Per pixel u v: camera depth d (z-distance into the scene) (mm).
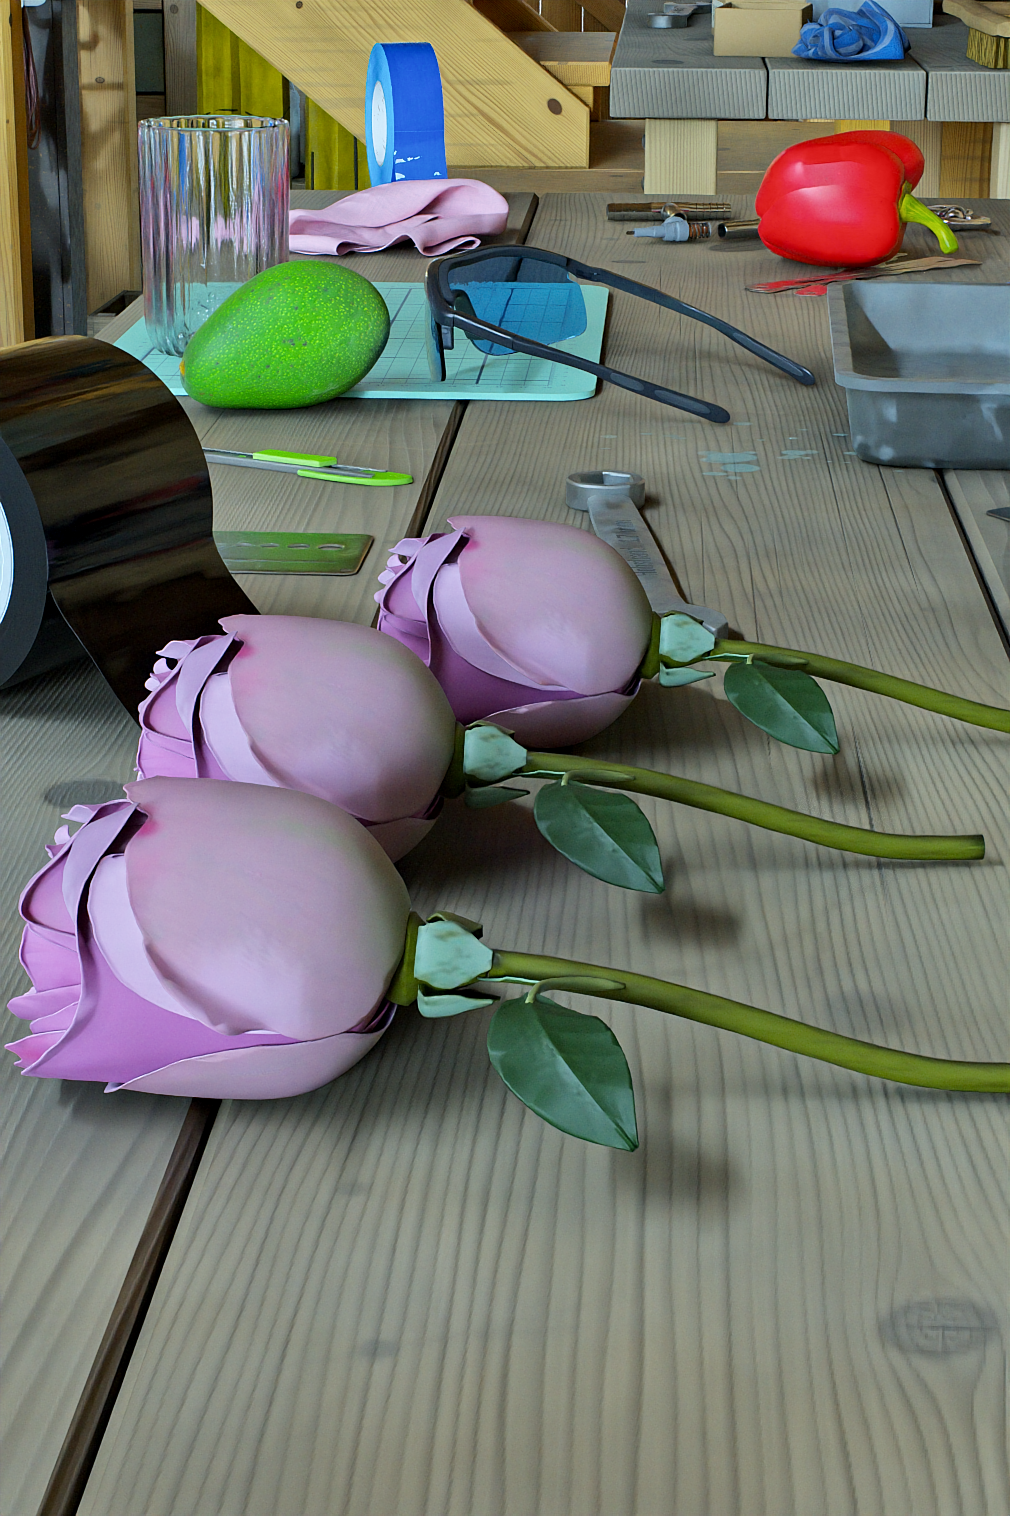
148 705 636
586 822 620
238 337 1158
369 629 653
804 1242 493
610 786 659
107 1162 521
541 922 636
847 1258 488
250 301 1161
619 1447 430
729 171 4958
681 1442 432
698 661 751
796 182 1542
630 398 1215
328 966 519
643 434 1143
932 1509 415
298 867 522
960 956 618
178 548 803
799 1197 509
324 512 1012
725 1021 541
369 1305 471
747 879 663
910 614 885
